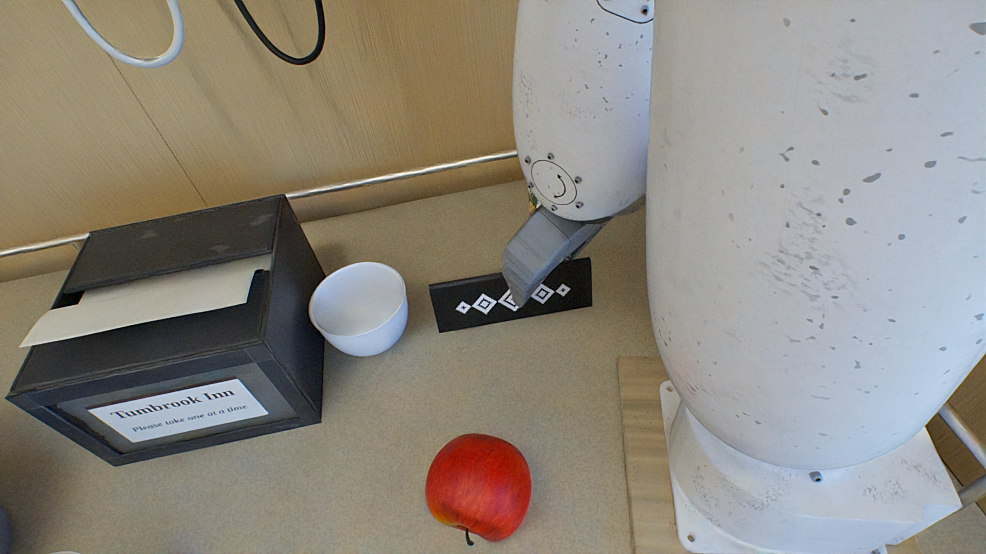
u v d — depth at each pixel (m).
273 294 0.398
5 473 0.446
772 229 0.097
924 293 0.088
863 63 0.071
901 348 0.097
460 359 0.479
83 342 0.378
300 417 0.436
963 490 0.340
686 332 0.138
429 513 0.390
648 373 0.436
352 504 0.400
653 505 0.366
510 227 0.593
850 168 0.081
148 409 0.392
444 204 0.632
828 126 0.079
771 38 0.079
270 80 0.511
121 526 0.405
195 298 0.378
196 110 0.519
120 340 0.376
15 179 0.535
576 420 0.428
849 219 0.086
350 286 0.500
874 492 0.288
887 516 0.279
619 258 0.544
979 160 0.071
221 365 0.368
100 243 0.454
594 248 0.557
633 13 0.172
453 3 0.490
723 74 0.089
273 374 0.387
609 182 0.234
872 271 0.089
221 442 0.442
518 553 0.365
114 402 0.378
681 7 0.093
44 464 0.449
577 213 0.261
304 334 0.451
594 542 0.365
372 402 0.458
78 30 0.449
